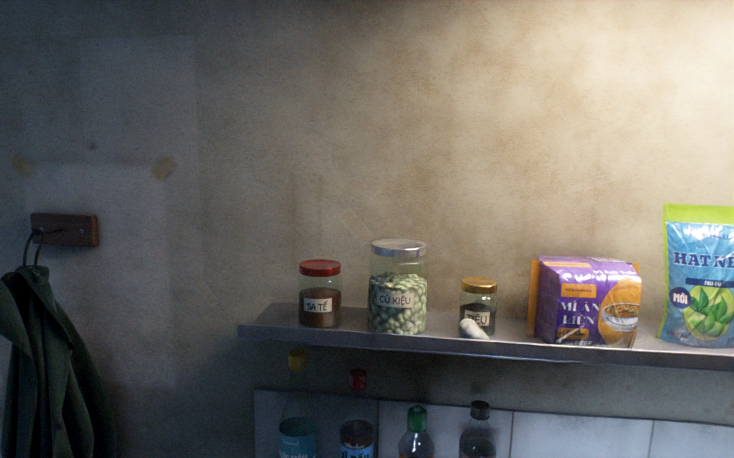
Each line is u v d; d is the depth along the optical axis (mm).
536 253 911
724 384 907
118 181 995
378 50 886
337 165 931
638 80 838
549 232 902
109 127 978
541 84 860
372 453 918
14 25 968
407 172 917
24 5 958
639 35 826
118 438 1103
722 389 909
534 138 877
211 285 1008
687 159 849
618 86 844
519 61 859
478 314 812
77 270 1043
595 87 850
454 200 914
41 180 1018
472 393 974
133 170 987
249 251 984
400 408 989
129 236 1013
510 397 965
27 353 907
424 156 908
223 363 1034
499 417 965
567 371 942
